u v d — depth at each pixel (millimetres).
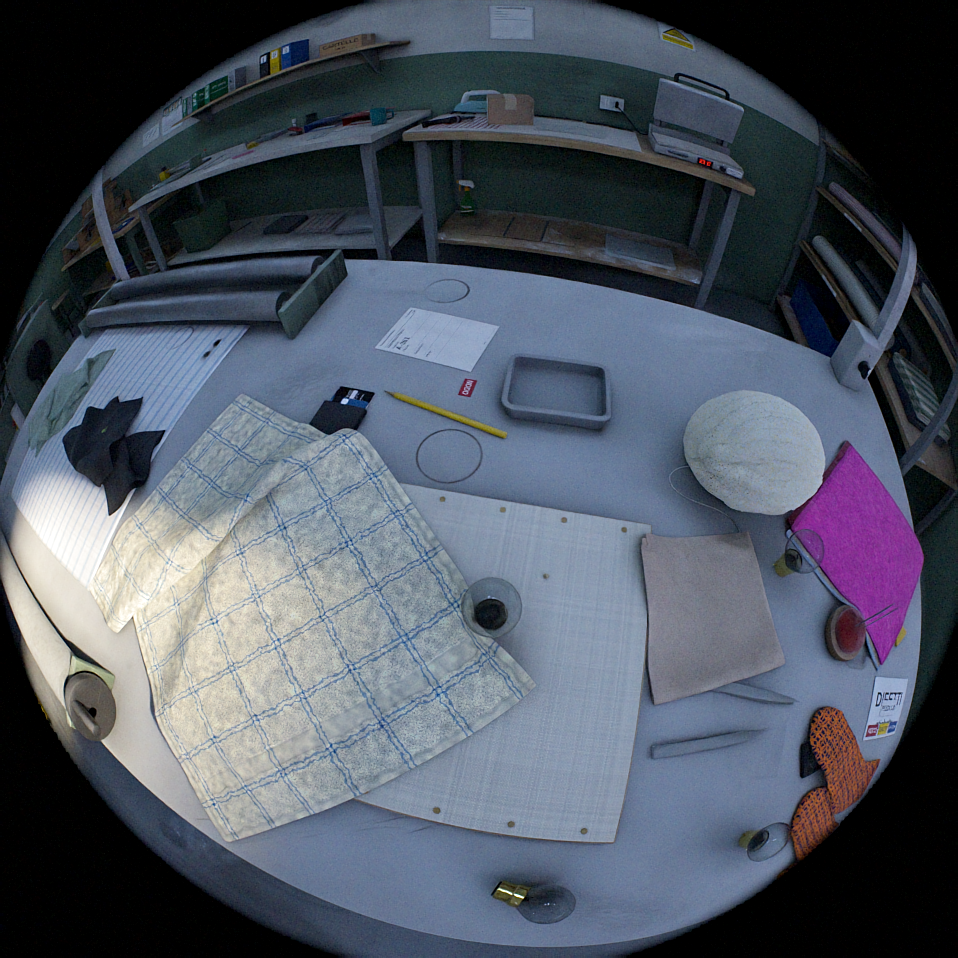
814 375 555
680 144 1232
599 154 1744
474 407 507
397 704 310
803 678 319
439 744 293
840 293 1298
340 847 256
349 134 1375
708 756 293
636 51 1089
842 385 548
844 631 313
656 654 343
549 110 1586
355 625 345
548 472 456
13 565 307
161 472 466
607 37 1054
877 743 242
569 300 628
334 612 352
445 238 1953
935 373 952
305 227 2086
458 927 209
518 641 344
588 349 563
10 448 1712
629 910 208
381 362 554
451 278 666
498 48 1281
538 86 1467
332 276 641
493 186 2074
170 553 373
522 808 268
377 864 249
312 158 2035
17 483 465
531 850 259
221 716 295
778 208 1589
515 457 467
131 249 1939
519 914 219
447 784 280
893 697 271
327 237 2050
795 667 327
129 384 571
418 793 275
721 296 2142
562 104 1536
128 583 364
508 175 1993
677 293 2122
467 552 388
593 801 267
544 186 2003
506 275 669
